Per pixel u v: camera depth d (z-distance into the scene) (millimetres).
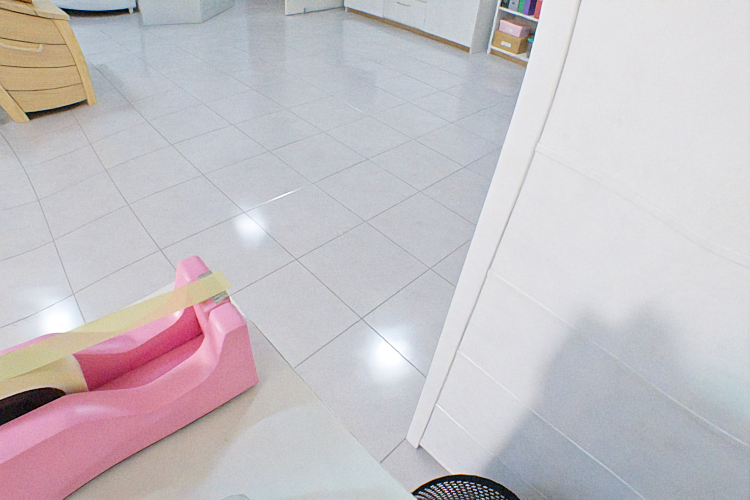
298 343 1093
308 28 3329
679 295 350
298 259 1326
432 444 849
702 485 419
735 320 323
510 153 427
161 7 3277
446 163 1860
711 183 294
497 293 531
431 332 1155
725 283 316
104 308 1111
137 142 1794
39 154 1687
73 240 1298
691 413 384
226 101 2160
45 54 1831
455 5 3025
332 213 1520
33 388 129
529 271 479
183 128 1911
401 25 3545
